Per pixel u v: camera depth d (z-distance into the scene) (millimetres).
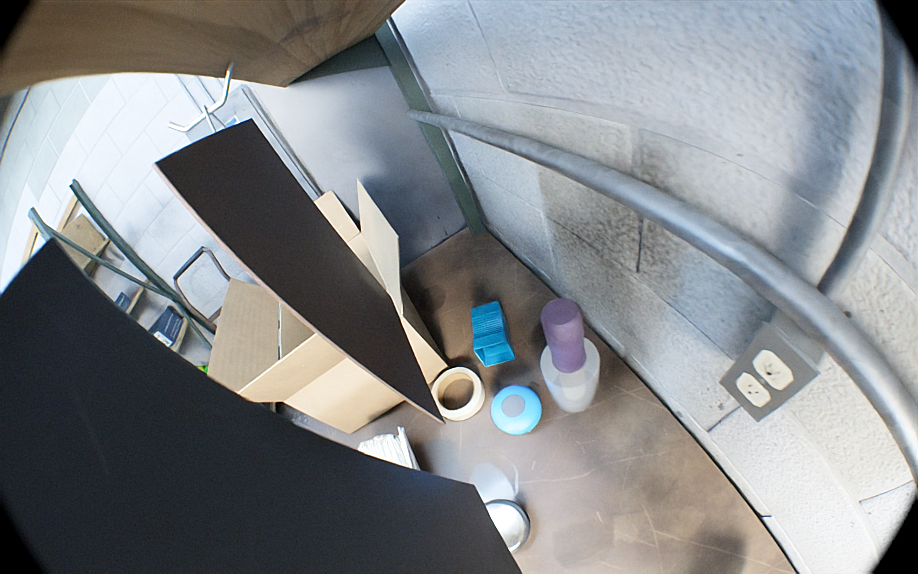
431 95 609
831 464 91
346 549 72
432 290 804
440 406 544
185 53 80
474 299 725
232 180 154
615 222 321
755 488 219
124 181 930
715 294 219
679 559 228
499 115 411
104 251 1011
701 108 140
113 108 699
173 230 1220
